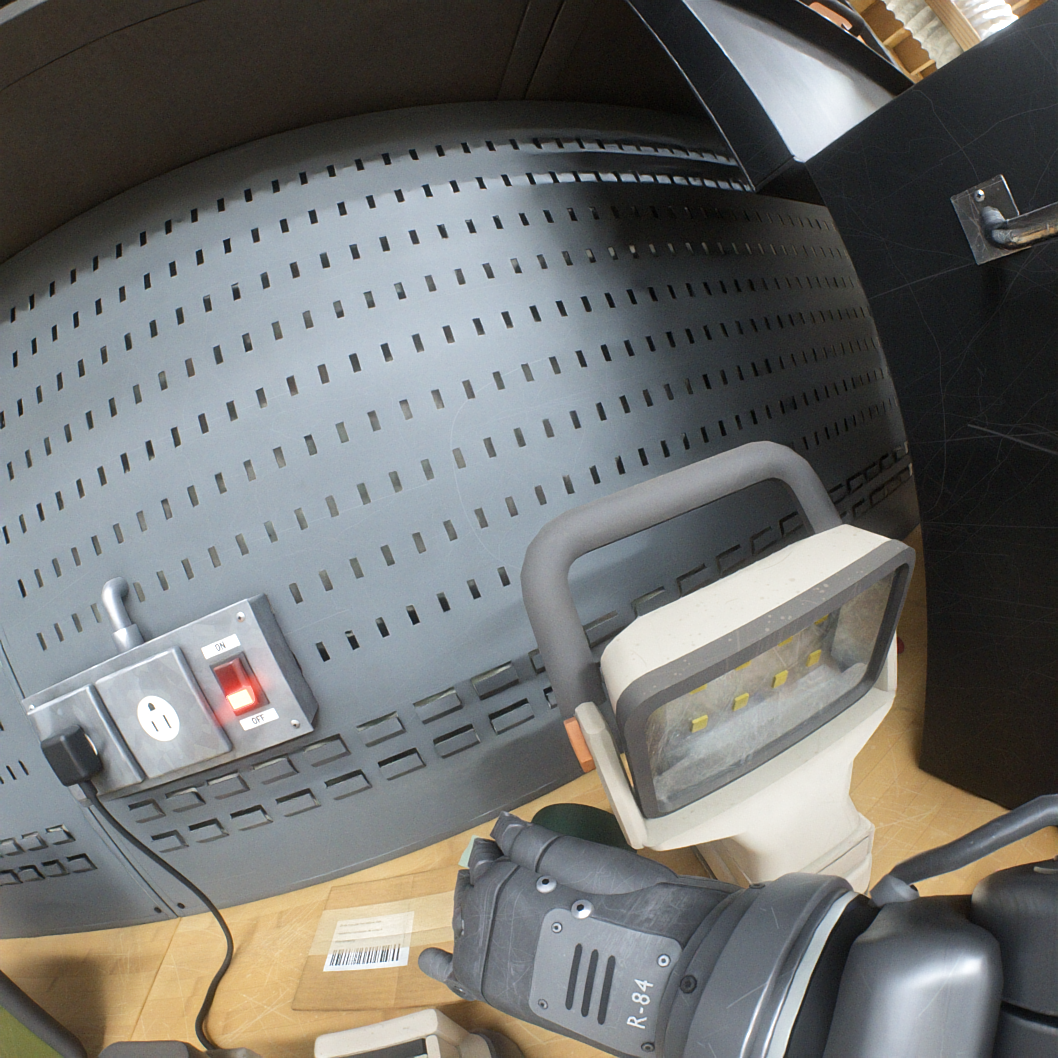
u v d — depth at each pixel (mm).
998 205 79
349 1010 163
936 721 187
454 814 330
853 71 246
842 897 57
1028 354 97
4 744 187
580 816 232
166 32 104
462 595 326
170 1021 129
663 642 130
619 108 352
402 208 293
